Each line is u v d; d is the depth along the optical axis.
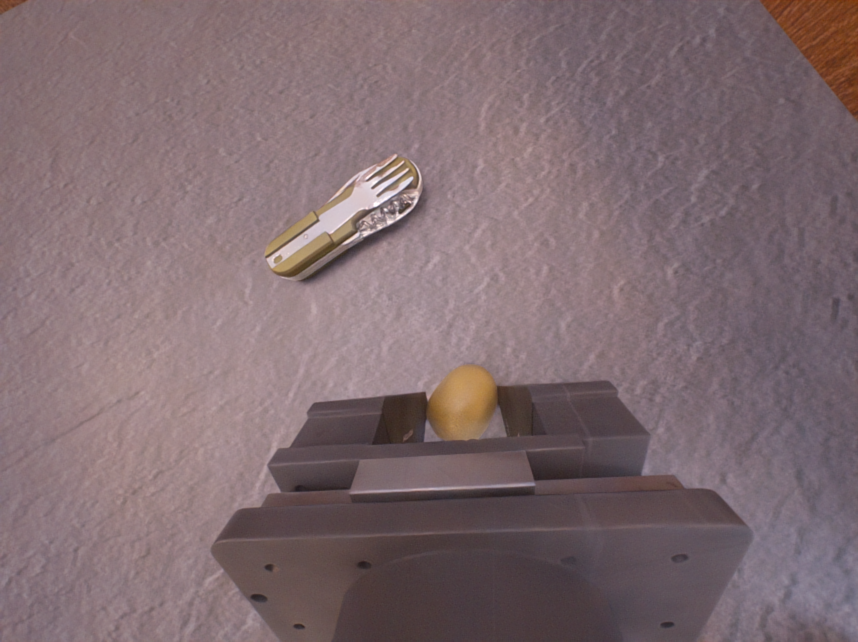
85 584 0.233
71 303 0.269
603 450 0.067
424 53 0.269
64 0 0.322
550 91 0.252
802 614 0.186
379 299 0.241
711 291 0.217
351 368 0.236
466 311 0.233
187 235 0.267
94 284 0.270
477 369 0.159
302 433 0.080
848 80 0.219
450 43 0.268
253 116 0.278
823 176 0.221
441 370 0.228
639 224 0.229
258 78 0.283
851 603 0.184
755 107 0.233
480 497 0.053
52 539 0.240
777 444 0.200
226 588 0.222
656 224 0.228
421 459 0.063
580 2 0.261
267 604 0.061
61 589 0.234
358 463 0.065
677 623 0.058
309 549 0.052
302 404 0.236
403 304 0.239
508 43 0.262
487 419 0.151
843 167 0.220
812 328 0.207
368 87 0.270
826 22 0.218
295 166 0.266
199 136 0.281
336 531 0.051
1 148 0.302
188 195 0.273
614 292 0.224
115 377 0.255
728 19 0.245
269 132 0.274
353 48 0.278
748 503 0.197
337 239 0.222
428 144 0.256
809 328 0.208
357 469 0.062
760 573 0.191
